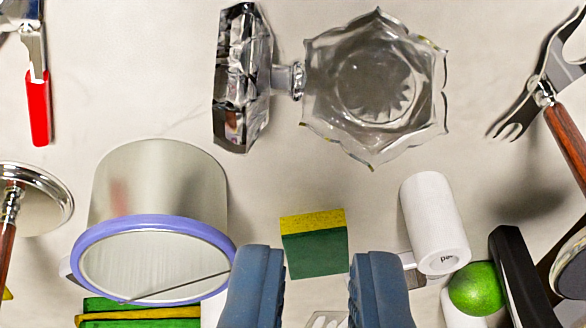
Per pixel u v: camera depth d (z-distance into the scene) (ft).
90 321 1.847
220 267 1.379
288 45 1.151
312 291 2.033
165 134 1.321
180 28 1.091
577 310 2.065
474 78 1.272
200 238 1.188
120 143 1.330
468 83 1.282
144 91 1.210
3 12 0.987
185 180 1.263
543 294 1.649
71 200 1.460
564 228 1.867
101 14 1.046
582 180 1.074
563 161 1.559
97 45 1.101
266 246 0.430
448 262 1.464
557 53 1.158
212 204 1.287
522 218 1.782
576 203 1.747
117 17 1.055
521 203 1.710
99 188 1.276
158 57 1.142
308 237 1.592
